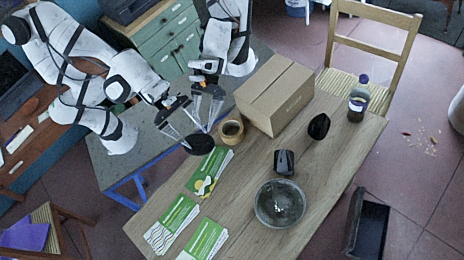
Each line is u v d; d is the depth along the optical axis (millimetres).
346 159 948
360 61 2089
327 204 881
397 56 1224
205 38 864
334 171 935
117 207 1895
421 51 2002
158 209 1015
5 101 1639
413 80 1881
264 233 879
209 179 1029
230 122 1116
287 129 1071
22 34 780
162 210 1009
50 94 1566
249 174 1005
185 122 1283
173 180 1068
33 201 2106
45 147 1507
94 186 2042
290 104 1001
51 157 2235
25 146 1375
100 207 1927
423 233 1357
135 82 811
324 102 1098
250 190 970
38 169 2193
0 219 2088
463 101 1440
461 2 2017
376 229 1427
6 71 1624
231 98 1297
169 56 2100
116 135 1186
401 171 1566
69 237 1849
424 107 1748
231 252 870
